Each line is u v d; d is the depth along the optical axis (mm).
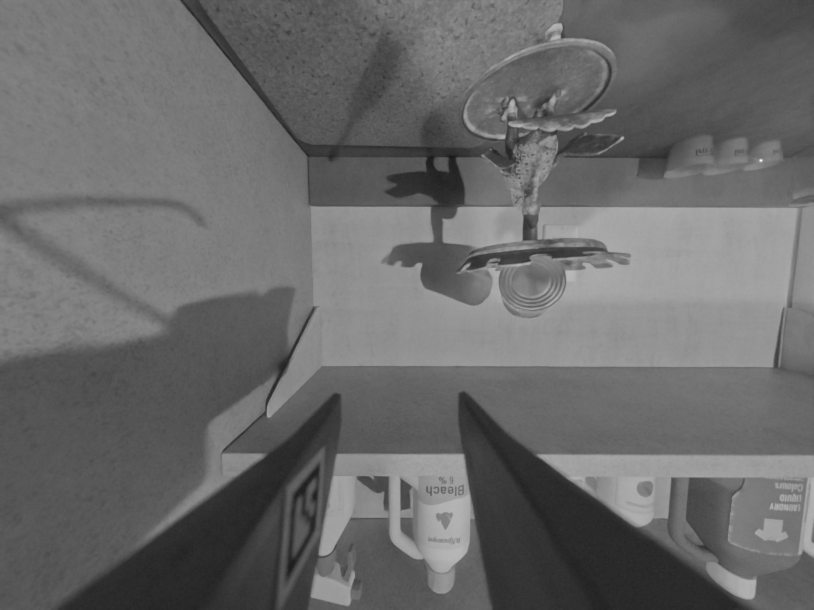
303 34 241
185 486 224
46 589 138
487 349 531
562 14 226
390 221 512
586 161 486
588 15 227
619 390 418
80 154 152
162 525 203
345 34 241
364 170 488
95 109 159
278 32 239
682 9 222
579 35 245
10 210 125
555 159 290
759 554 352
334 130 395
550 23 230
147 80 191
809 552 396
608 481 384
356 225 513
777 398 391
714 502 378
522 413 344
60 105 143
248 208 311
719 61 274
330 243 516
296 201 443
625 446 276
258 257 332
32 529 133
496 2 213
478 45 252
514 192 345
